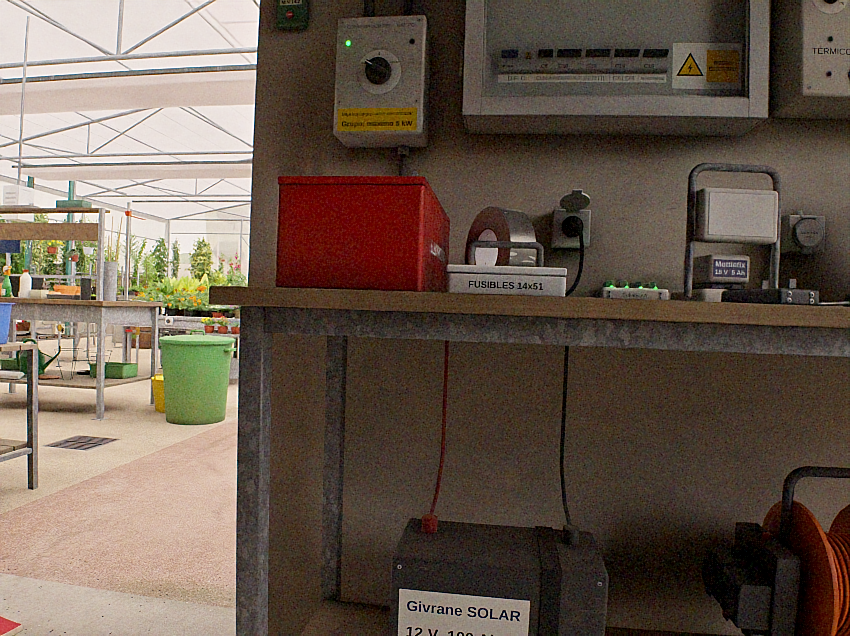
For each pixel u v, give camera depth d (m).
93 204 12.533
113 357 7.700
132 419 3.838
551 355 1.193
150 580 1.642
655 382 1.166
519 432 1.205
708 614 1.161
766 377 1.136
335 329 0.751
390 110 1.125
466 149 1.206
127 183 11.903
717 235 0.941
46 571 1.648
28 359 2.331
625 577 1.182
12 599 1.475
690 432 1.159
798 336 0.675
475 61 1.079
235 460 2.965
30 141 8.914
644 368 1.168
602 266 1.175
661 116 1.040
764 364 1.136
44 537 1.885
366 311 0.745
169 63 7.361
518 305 0.689
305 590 1.276
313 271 0.758
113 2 5.858
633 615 1.181
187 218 15.450
